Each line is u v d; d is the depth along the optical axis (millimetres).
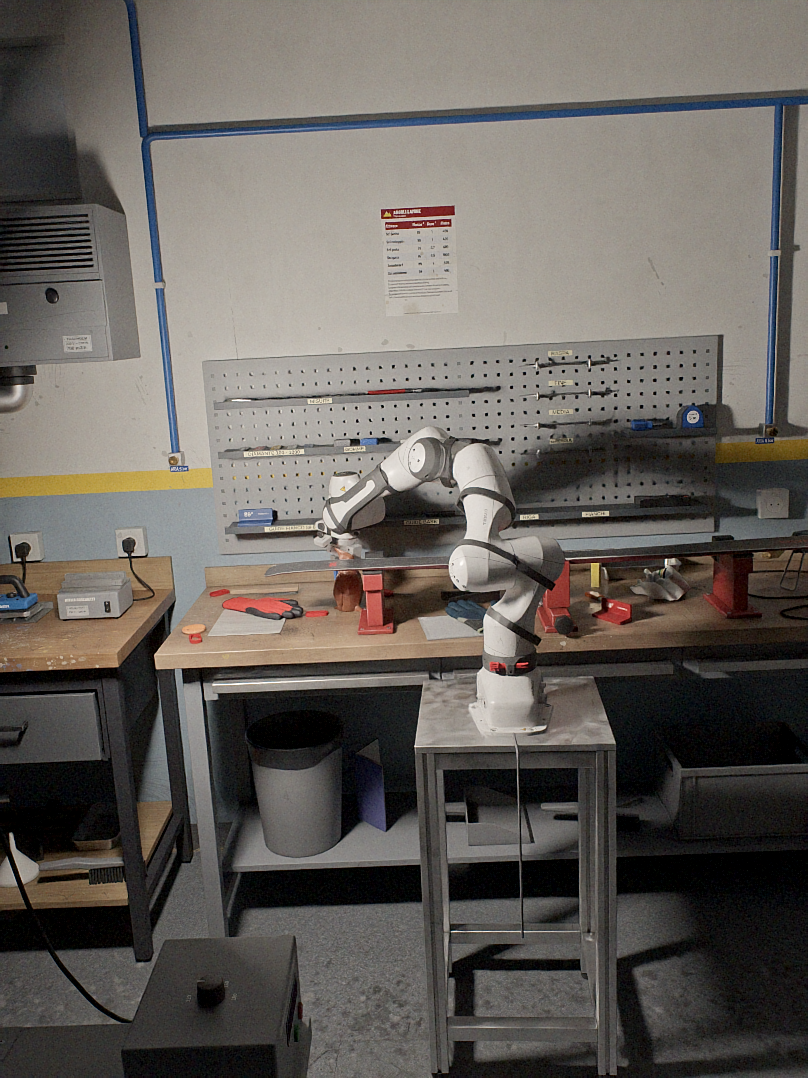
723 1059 2227
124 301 2750
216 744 3157
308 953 2681
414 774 3172
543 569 2099
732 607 2481
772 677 3087
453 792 3126
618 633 2388
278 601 2713
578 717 2137
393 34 2698
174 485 2976
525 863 3068
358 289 2846
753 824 2756
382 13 2687
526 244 2814
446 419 2908
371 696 3115
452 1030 2177
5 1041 1266
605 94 2725
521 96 2729
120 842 2921
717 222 2795
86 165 2781
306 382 2889
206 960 1214
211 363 2880
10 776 3189
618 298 2843
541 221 2800
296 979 1236
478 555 2071
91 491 2983
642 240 2808
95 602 2715
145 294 2856
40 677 2504
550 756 2018
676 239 2806
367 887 2981
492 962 2604
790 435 2923
